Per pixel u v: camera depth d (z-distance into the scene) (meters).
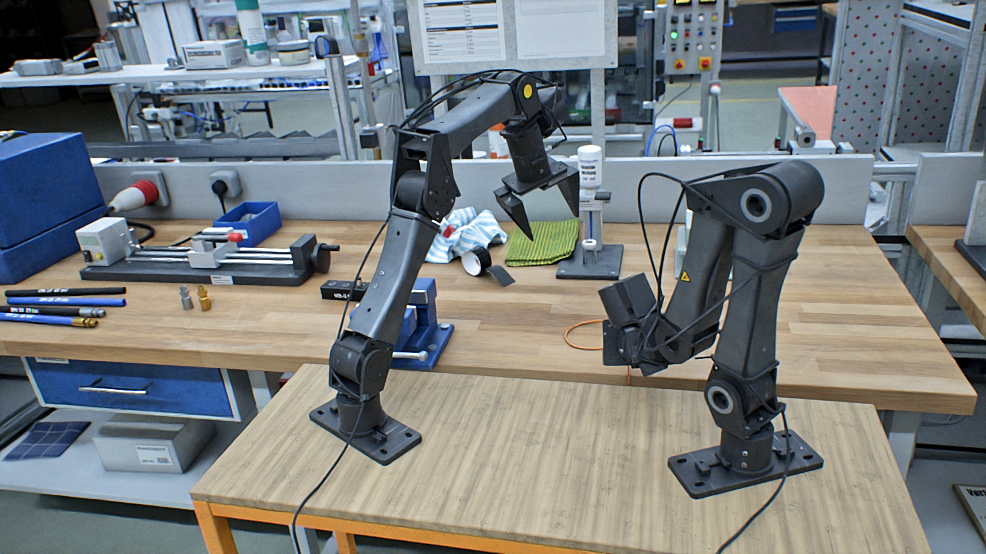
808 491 0.879
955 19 1.725
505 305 1.469
